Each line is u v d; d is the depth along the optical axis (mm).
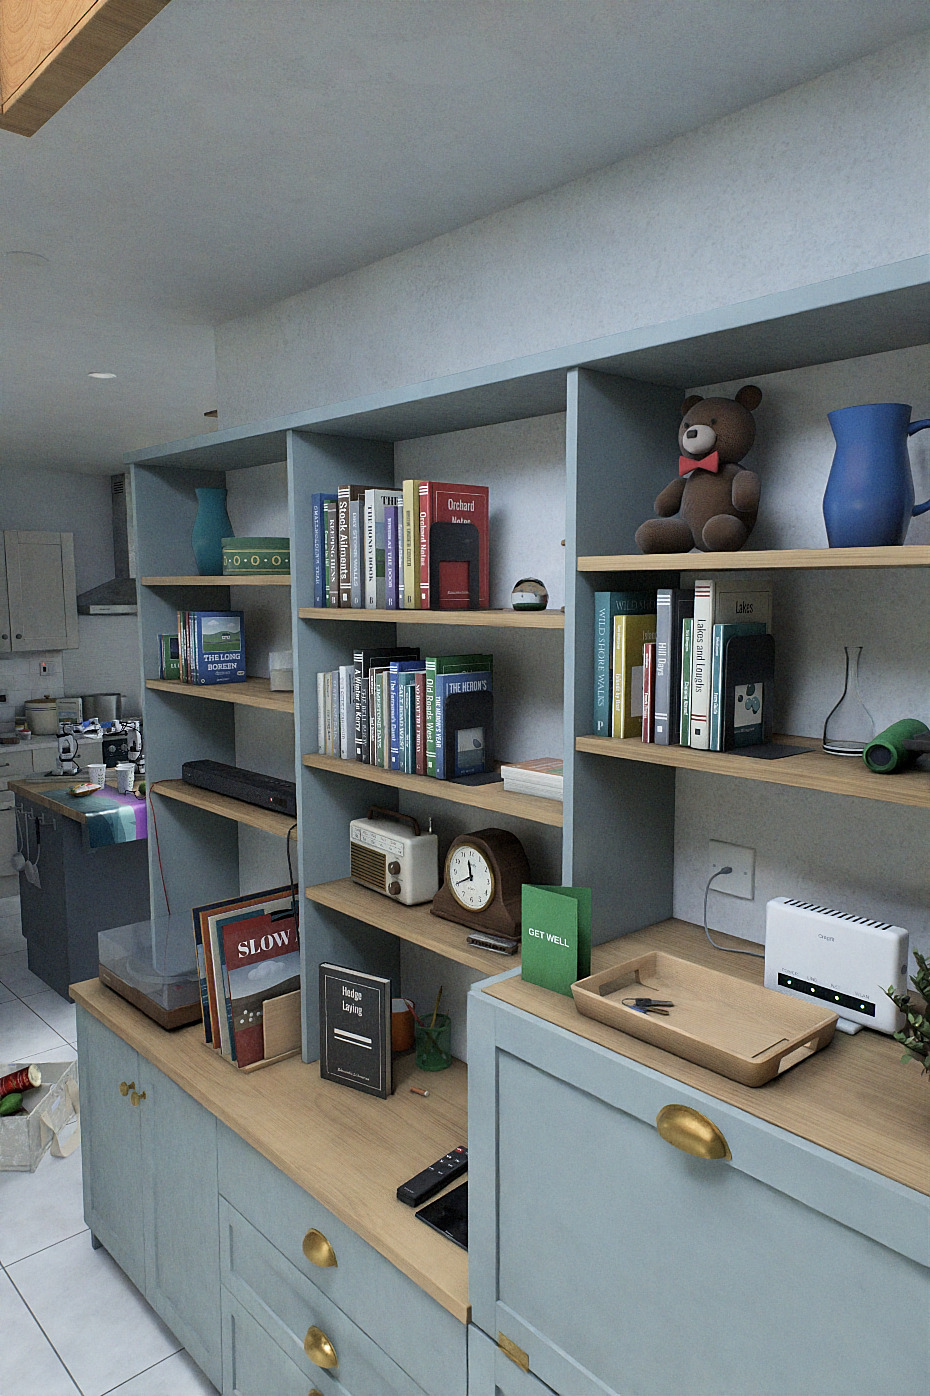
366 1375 1748
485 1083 1428
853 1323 1034
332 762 2058
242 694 2330
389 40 1340
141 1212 2445
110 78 1445
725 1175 1136
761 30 1325
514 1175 1410
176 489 2723
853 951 1308
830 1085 1175
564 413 1851
